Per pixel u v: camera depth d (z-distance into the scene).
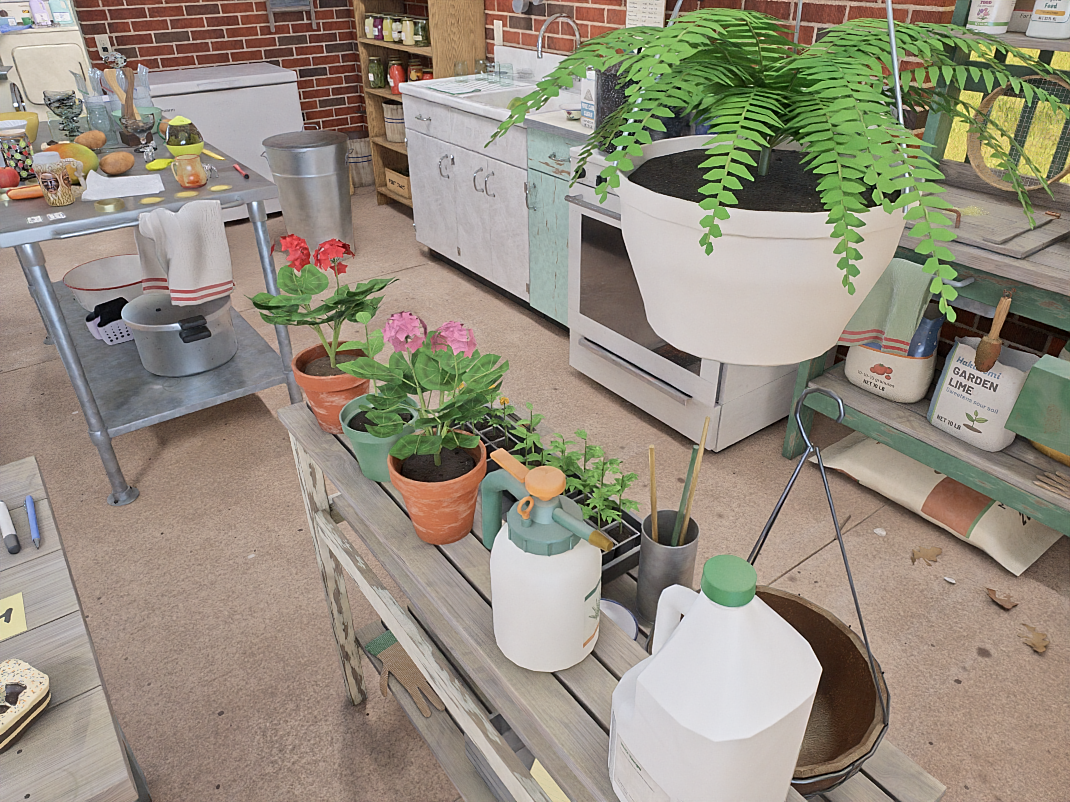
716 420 2.467
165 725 1.707
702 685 0.592
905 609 1.985
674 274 0.598
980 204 2.083
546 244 3.165
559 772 0.969
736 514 2.317
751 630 0.600
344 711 1.735
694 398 2.496
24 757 0.776
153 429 2.745
